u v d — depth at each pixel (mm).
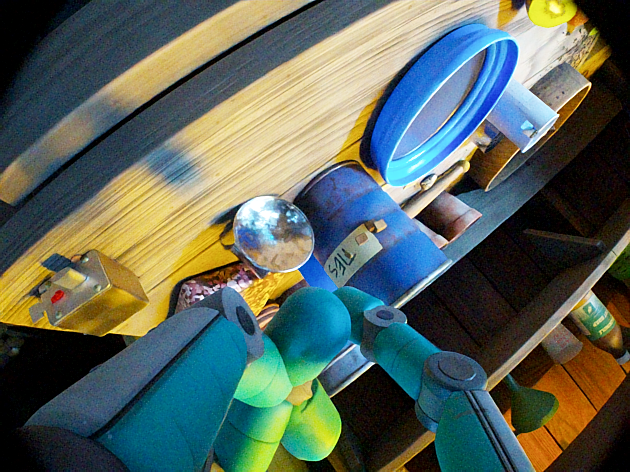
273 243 253
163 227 210
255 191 246
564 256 663
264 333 98
